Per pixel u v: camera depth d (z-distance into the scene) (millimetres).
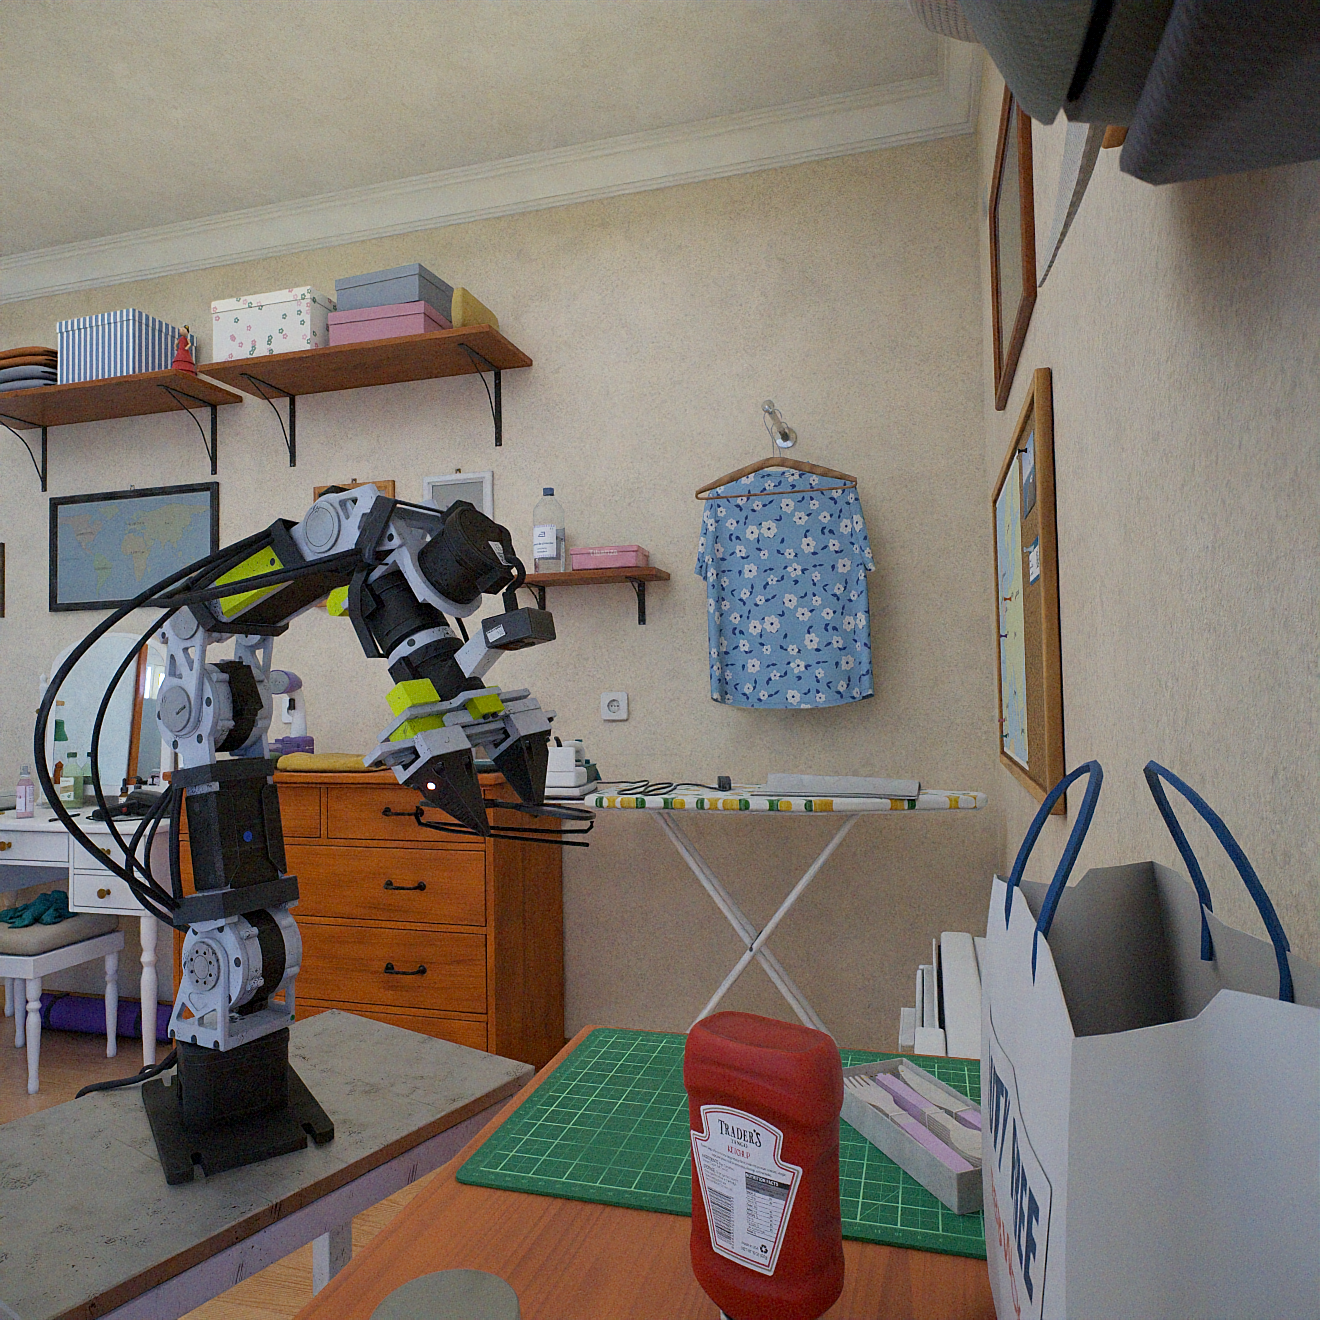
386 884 2392
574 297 2829
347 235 3042
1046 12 127
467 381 2923
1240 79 120
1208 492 580
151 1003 2663
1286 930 473
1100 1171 277
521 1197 630
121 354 2960
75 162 2779
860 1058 848
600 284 2806
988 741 2457
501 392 2889
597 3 2175
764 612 2507
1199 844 622
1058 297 1163
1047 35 131
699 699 2681
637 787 2485
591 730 2772
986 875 2448
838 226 2609
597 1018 2740
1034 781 1435
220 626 815
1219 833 346
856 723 2554
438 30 2254
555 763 2383
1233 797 549
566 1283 537
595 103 2545
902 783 2331
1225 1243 287
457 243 2948
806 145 2615
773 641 2499
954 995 1556
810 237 2631
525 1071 924
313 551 751
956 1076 805
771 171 2668
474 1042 2331
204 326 3217
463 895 2351
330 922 2460
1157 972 496
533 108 2562
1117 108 146
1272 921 335
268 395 3090
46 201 2993
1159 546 704
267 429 3131
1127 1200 279
